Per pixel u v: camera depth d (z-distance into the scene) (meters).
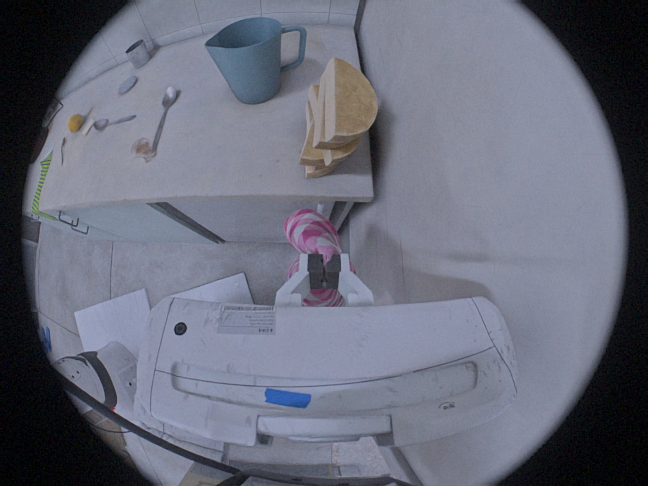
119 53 0.442
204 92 0.469
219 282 1.186
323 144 0.315
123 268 1.148
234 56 0.317
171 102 0.456
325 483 0.058
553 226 0.099
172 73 0.481
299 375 0.093
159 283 1.160
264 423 0.072
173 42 0.514
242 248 1.244
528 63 0.088
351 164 0.453
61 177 0.392
